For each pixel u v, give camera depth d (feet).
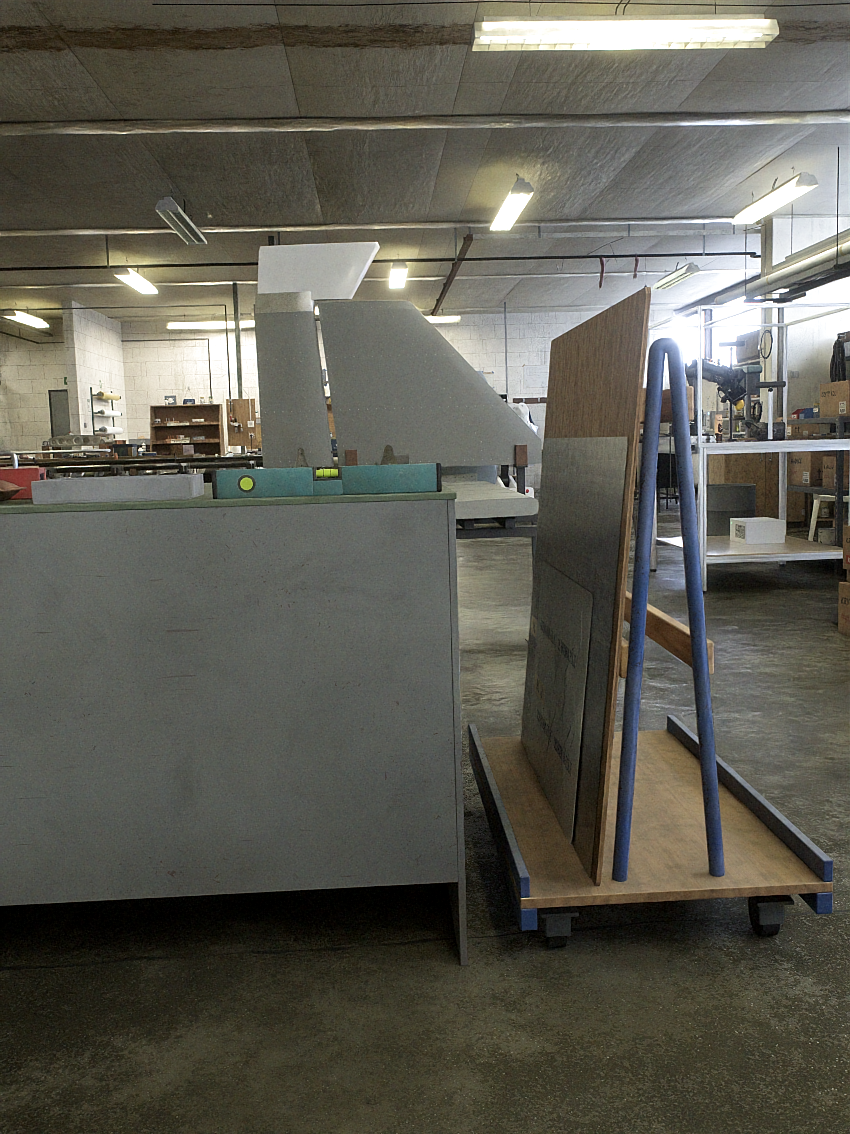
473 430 17.346
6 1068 5.347
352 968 6.257
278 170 28.220
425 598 5.984
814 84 22.417
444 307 58.686
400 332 17.127
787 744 10.444
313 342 17.114
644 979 6.030
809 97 23.331
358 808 6.100
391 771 6.086
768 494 33.046
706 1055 5.277
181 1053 5.432
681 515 5.999
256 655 5.966
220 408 47.284
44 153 25.971
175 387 61.895
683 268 43.660
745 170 29.798
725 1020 5.585
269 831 6.086
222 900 7.248
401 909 7.025
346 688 6.017
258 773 6.043
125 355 61.530
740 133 26.029
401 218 34.851
